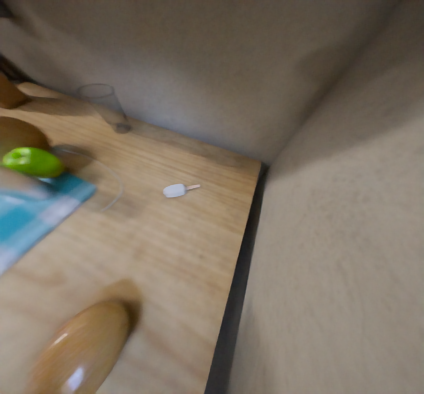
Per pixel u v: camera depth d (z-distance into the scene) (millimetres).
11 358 164
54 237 239
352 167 124
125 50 299
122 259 232
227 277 235
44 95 477
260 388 130
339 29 175
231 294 323
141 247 246
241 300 252
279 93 260
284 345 122
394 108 106
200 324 199
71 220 258
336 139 162
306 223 156
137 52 293
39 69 458
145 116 461
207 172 364
